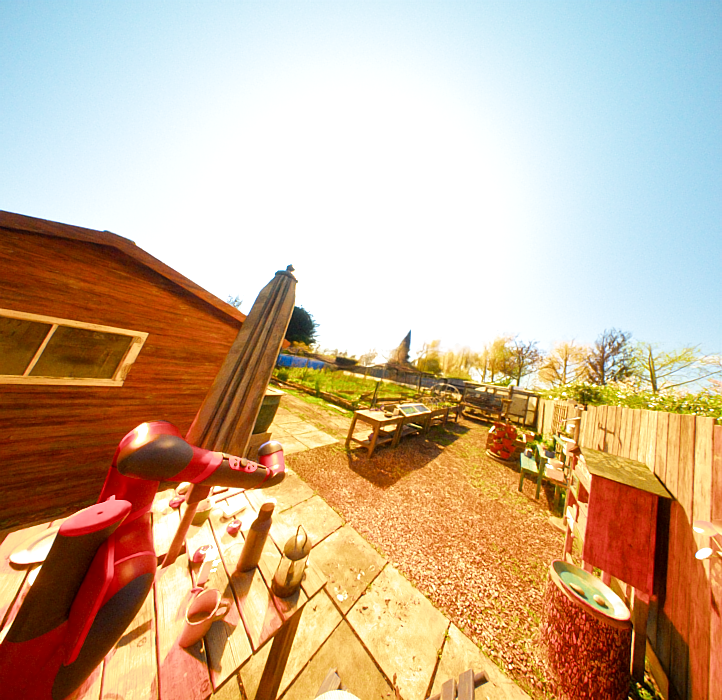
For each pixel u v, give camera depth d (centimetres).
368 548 147.2
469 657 97.5
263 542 73.6
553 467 199.1
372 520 175.8
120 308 145.4
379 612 109.3
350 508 185.2
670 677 93.7
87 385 138.5
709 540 87.7
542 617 105.8
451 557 152.3
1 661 29.8
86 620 29.5
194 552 74.1
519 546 174.5
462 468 316.2
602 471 126.2
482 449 437.2
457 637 104.4
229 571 69.9
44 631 31.6
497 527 194.1
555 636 96.9
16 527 120.1
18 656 30.2
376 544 151.8
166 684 45.2
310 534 150.4
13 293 115.0
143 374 158.8
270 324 81.4
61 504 138.2
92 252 133.2
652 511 110.7
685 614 92.1
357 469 258.9
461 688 51.7
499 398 771.4
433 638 102.3
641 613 104.0
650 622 110.3
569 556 149.3
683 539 99.7
